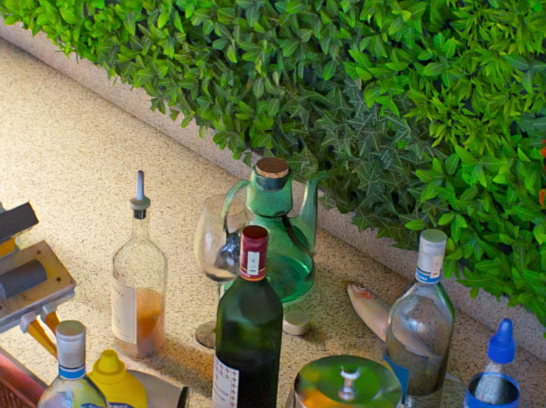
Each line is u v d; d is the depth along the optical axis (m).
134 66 2.505
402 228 2.170
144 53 2.472
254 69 2.281
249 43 2.253
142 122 2.602
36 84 2.707
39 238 2.263
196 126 2.488
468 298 2.135
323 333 2.094
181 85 2.406
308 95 2.221
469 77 1.995
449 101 1.968
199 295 2.157
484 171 2.004
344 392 1.730
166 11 2.424
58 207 2.343
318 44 2.203
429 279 1.773
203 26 2.326
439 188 2.048
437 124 2.024
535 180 1.922
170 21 2.410
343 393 1.728
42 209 2.335
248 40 2.273
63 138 2.537
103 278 2.180
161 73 2.460
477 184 2.013
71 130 2.563
